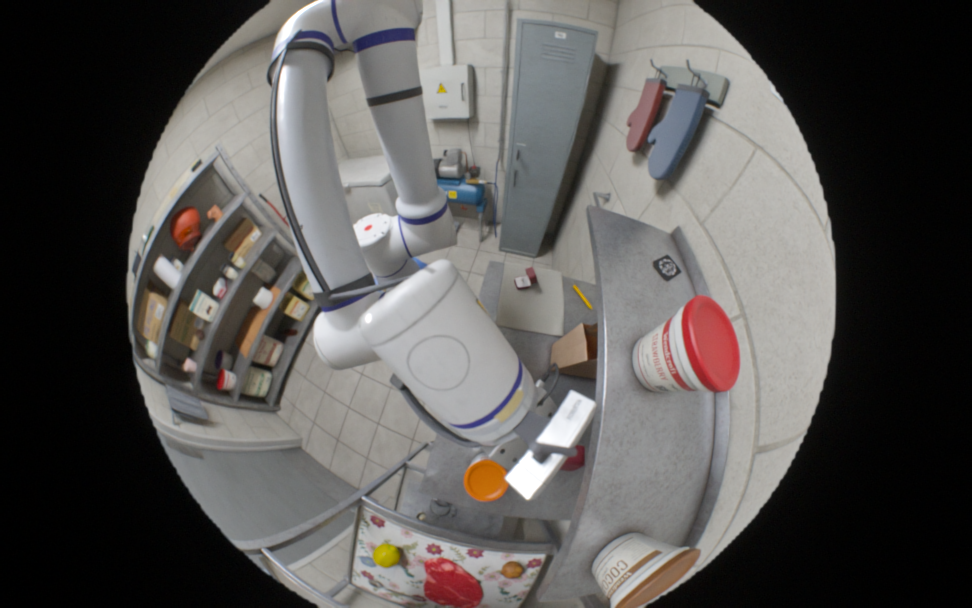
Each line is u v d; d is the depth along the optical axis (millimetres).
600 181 865
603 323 237
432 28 612
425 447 940
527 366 558
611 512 108
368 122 1332
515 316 643
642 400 176
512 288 701
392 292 112
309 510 395
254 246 861
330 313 201
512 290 697
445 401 124
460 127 1311
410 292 110
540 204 1327
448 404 125
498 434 136
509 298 679
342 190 200
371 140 1509
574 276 1104
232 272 679
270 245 1143
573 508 319
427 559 211
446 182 1532
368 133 1438
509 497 356
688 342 114
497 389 133
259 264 1005
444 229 567
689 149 252
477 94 1049
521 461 106
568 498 339
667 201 364
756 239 117
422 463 983
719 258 205
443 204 503
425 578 161
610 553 64
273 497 300
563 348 489
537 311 652
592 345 512
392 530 257
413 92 242
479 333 135
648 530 75
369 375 1291
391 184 1360
